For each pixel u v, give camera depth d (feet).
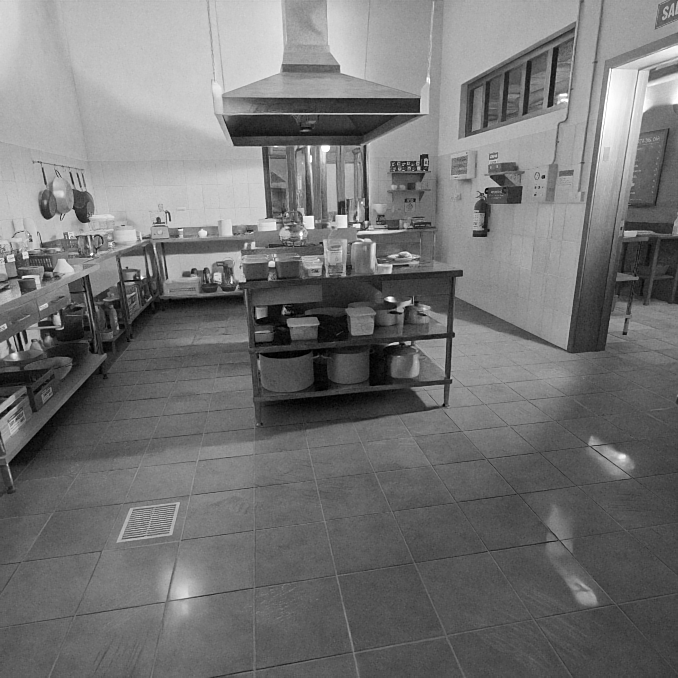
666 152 17.688
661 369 11.385
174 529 6.305
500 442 8.269
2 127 12.324
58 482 7.449
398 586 5.284
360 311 9.157
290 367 8.898
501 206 15.778
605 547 5.774
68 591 5.344
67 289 9.309
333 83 10.509
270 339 8.855
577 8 11.546
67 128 16.735
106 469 7.774
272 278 8.398
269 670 4.386
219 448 8.331
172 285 18.712
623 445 8.057
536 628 4.728
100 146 18.517
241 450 8.245
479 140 16.972
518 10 13.998
